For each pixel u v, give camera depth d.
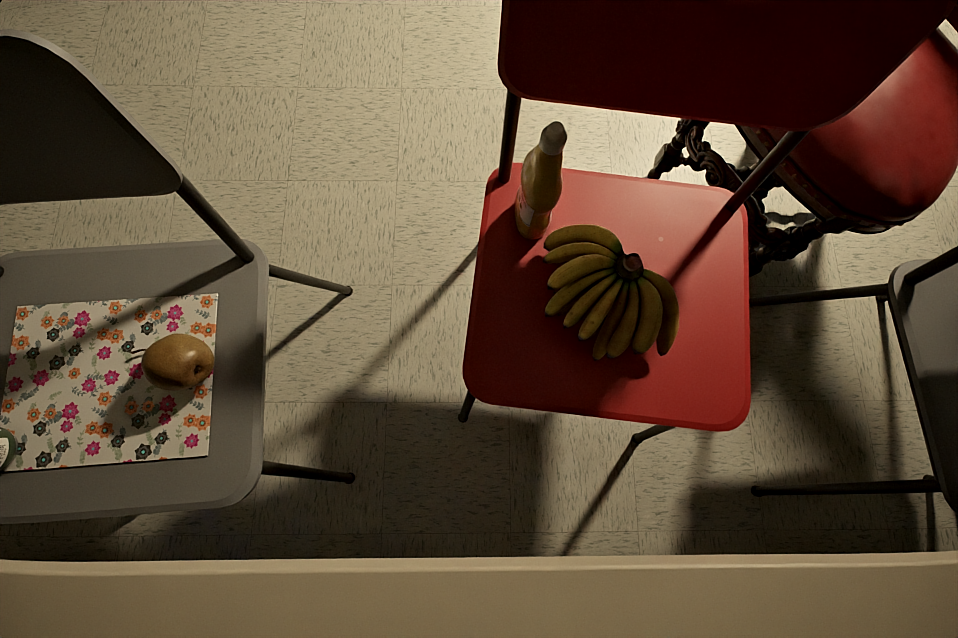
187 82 1.235
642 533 1.003
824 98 0.489
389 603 0.301
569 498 1.016
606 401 0.622
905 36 0.417
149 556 0.969
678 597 0.306
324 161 1.191
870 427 1.068
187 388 0.575
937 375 0.642
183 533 0.981
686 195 0.696
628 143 1.224
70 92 0.366
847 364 1.101
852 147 0.697
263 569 0.306
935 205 1.204
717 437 1.054
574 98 0.527
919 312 0.662
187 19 1.281
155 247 0.657
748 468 1.040
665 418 0.619
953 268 0.679
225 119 1.212
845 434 1.063
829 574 0.312
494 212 0.682
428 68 1.263
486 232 0.674
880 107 0.685
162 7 1.288
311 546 0.981
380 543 0.986
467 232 1.154
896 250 1.172
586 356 0.636
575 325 0.645
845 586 0.311
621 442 1.046
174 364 0.546
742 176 1.085
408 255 1.137
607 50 0.465
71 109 0.382
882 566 0.314
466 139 1.215
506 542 0.993
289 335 1.084
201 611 0.298
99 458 0.588
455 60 1.271
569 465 1.032
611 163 1.209
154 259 0.653
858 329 1.121
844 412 1.074
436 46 1.280
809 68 0.459
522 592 0.305
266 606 0.299
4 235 1.124
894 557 0.327
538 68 0.494
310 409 1.047
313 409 1.047
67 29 1.265
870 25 0.412
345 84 1.245
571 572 0.308
